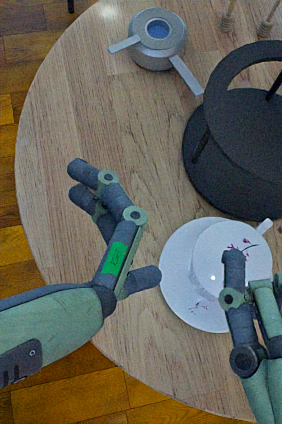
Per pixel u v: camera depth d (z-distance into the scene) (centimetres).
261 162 48.0
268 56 52.3
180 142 62.0
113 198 27.8
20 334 19.2
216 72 51.1
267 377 26.8
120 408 142.5
